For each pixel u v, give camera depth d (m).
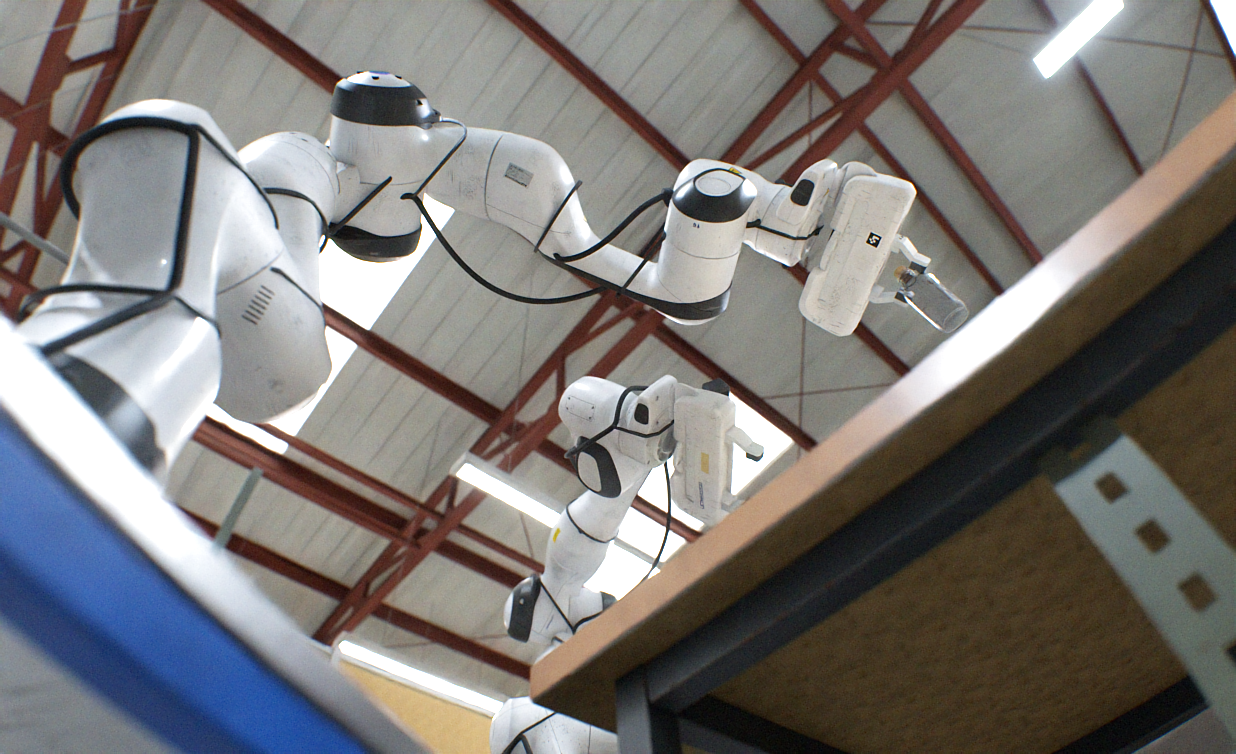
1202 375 0.328
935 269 5.661
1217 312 0.268
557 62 4.324
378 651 3.784
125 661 0.137
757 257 5.366
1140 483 0.264
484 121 4.568
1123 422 0.343
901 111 4.877
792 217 0.769
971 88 4.755
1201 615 0.220
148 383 0.320
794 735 0.504
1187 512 0.242
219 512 5.883
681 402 0.812
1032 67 3.348
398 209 0.740
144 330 0.332
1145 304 0.292
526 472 6.125
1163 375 0.287
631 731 0.409
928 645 0.453
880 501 0.360
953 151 3.814
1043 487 0.368
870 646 0.448
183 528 0.164
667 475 1.096
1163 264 0.287
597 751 0.852
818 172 0.738
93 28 3.849
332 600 6.624
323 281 5.014
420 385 5.525
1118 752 0.545
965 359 0.323
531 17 4.267
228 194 0.420
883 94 3.522
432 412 5.670
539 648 7.387
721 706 0.467
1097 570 0.420
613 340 5.563
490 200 0.774
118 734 0.202
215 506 5.845
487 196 0.771
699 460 0.842
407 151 0.713
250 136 4.378
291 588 6.451
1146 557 0.247
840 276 0.790
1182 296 0.278
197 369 0.361
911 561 0.349
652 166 4.903
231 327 0.448
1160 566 0.241
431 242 4.936
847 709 0.498
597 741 0.856
